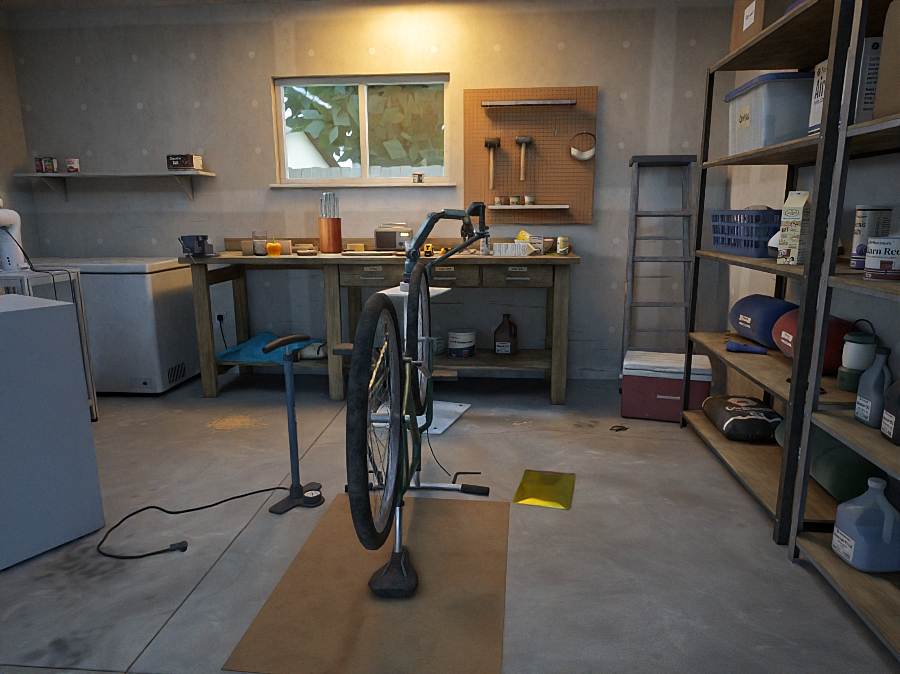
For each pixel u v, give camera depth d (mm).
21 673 1545
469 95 3903
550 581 1919
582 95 3846
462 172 4028
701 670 1543
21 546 2013
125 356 3793
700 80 3793
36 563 2033
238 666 1560
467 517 2317
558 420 3405
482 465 2803
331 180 4170
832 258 1832
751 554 2064
